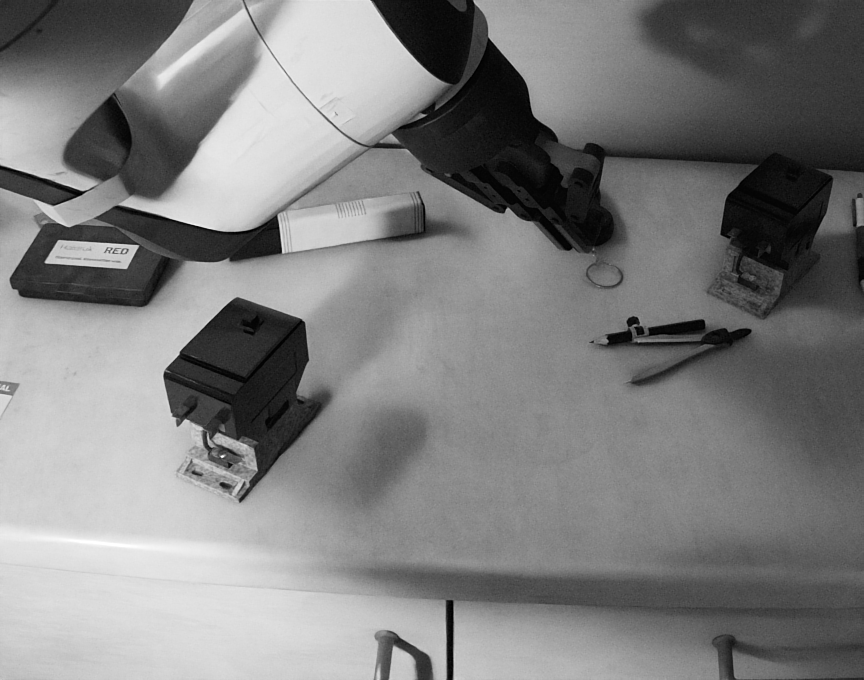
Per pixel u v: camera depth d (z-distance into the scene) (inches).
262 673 33.05
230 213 20.30
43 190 16.32
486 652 31.48
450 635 32.40
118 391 32.72
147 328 34.71
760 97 39.86
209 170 19.56
